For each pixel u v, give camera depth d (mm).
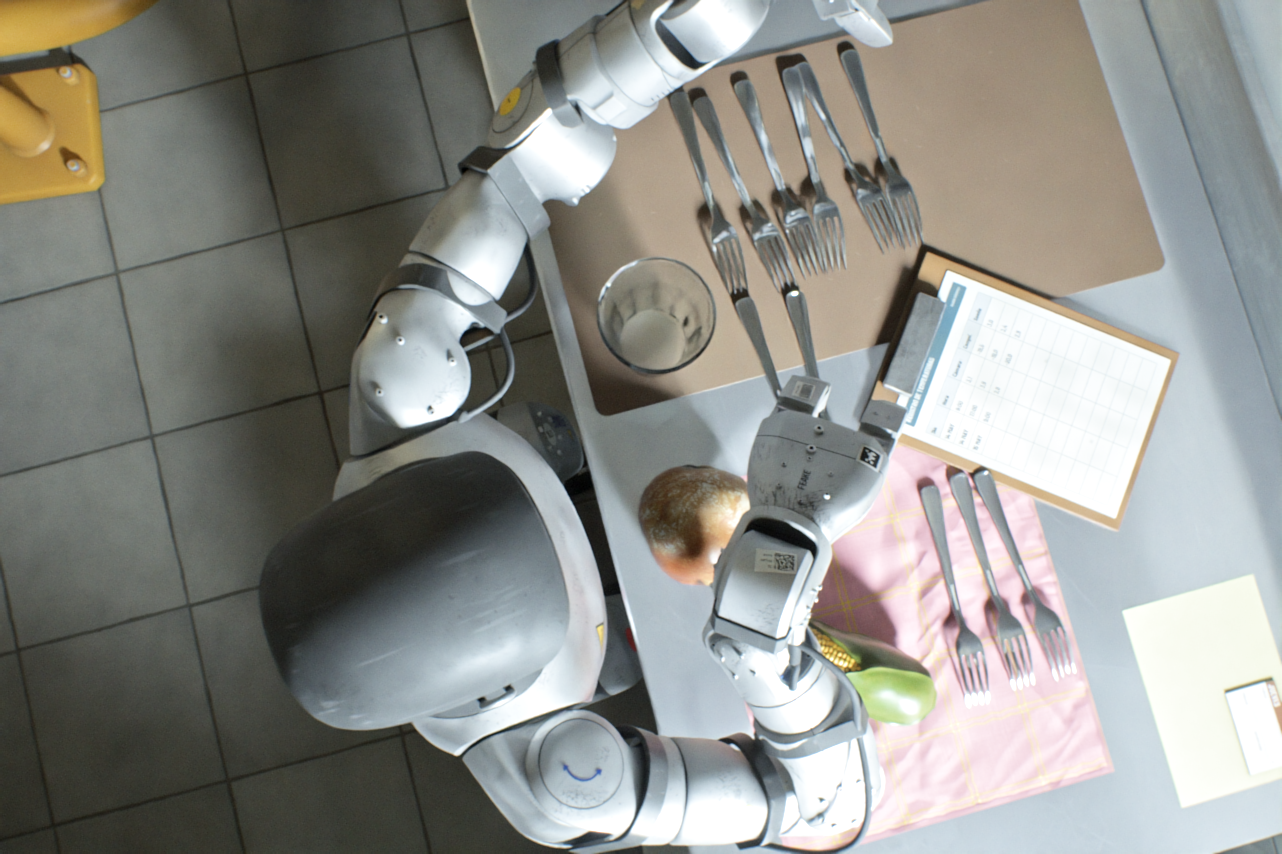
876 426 672
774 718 635
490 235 646
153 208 1799
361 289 1786
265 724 1704
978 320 883
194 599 1725
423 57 1833
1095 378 879
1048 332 883
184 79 1825
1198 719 855
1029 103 910
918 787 847
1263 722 853
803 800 661
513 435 690
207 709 1706
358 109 1822
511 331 1780
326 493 1747
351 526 438
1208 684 858
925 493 869
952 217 898
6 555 1731
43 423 1756
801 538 620
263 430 1758
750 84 906
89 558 1731
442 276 636
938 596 864
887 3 923
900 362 870
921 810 845
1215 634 863
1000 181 902
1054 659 859
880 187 901
